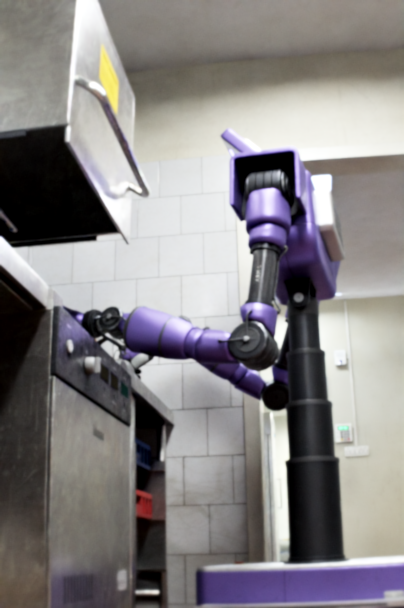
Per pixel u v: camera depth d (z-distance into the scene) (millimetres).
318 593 1929
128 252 3331
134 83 3658
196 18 3302
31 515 1438
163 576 2783
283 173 2156
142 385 2484
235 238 3280
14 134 1769
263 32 3407
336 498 2147
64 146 2516
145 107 3596
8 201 2473
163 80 3639
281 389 2792
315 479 2143
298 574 1963
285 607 1857
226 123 3497
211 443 2984
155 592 2771
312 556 2067
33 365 1548
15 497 1455
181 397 3068
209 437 2993
